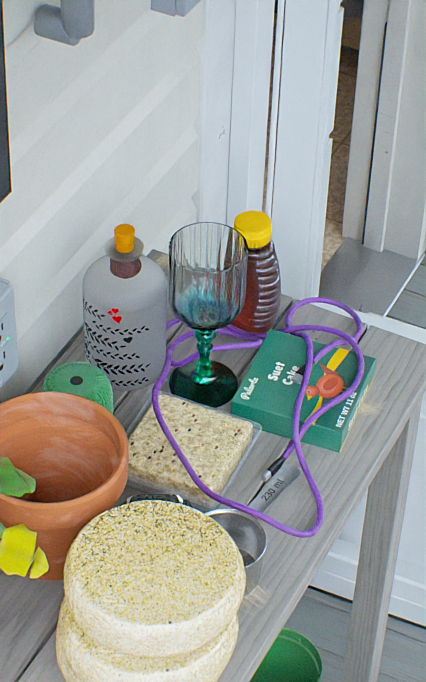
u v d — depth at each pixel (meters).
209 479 1.796
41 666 1.652
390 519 2.143
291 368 1.924
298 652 2.326
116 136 1.947
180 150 2.129
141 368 1.909
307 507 1.817
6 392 1.891
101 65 1.849
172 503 1.630
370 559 2.206
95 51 1.811
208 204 2.249
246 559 1.759
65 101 1.798
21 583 1.727
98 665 1.547
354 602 2.274
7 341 1.742
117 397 1.927
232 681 1.648
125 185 2.002
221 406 1.922
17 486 1.599
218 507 1.812
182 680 1.548
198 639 1.546
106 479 1.725
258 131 2.240
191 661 1.551
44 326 1.927
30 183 1.777
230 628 1.585
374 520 2.158
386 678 2.697
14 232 1.780
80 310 2.003
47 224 1.848
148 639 1.527
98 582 1.557
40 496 1.782
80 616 1.548
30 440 1.744
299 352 1.944
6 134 1.464
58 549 1.681
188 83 2.074
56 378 1.842
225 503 1.747
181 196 2.174
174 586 1.558
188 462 1.803
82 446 1.744
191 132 2.149
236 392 1.894
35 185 1.789
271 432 1.892
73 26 1.628
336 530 1.801
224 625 1.565
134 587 1.555
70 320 1.986
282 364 1.928
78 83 1.816
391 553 2.194
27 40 1.676
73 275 1.956
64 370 1.852
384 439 1.893
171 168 2.115
